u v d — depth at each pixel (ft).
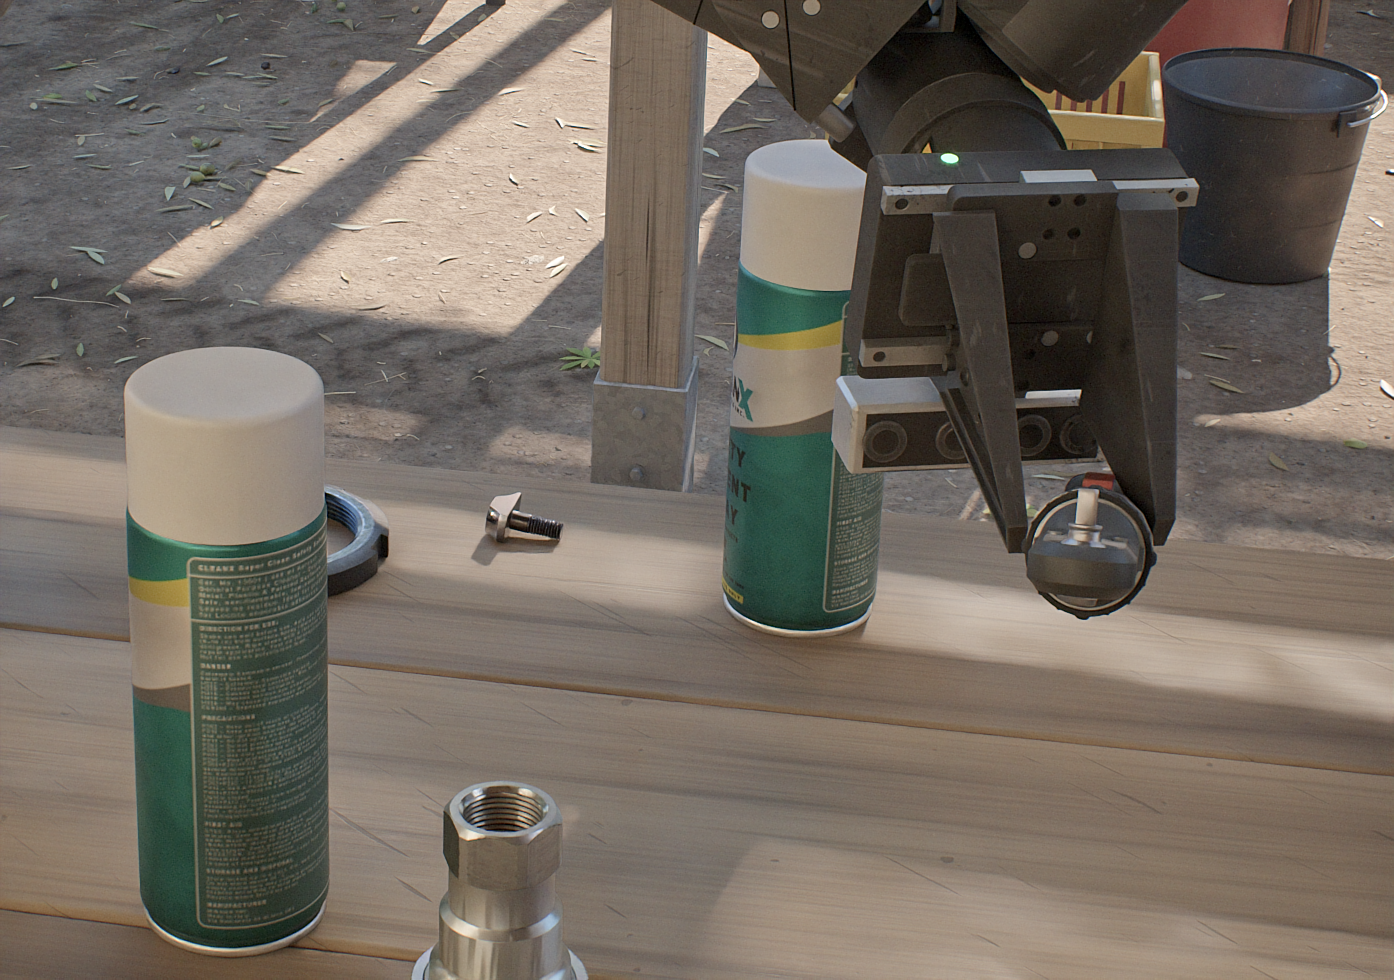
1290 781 3.394
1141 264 2.840
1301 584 3.888
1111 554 2.425
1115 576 2.420
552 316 11.985
